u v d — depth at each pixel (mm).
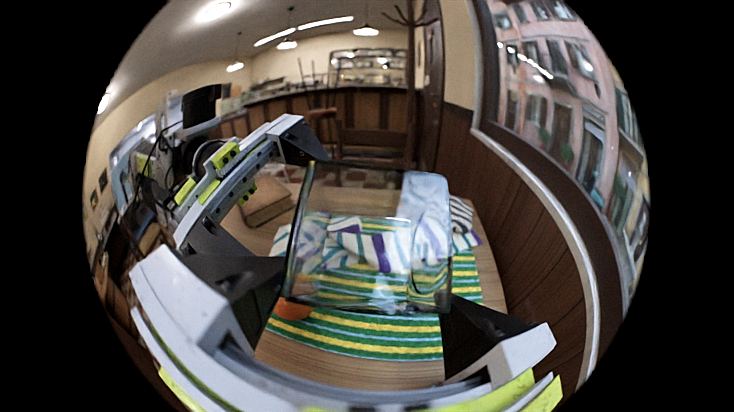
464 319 62
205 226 100
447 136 1002
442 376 150
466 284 286
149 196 137
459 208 439
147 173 112
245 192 165
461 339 56
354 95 2286
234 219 441
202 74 2031
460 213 420
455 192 837
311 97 2365
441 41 782
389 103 2290
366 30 1642
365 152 2800
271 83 4174
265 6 911
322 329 229
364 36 3186
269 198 446
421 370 168
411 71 778
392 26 2751
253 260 71
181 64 968
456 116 807
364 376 166
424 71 1654
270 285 64
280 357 177
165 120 1251
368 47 3387
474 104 575
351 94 2287
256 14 1056
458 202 463
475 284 283
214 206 121
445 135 1045
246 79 3835
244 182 148
